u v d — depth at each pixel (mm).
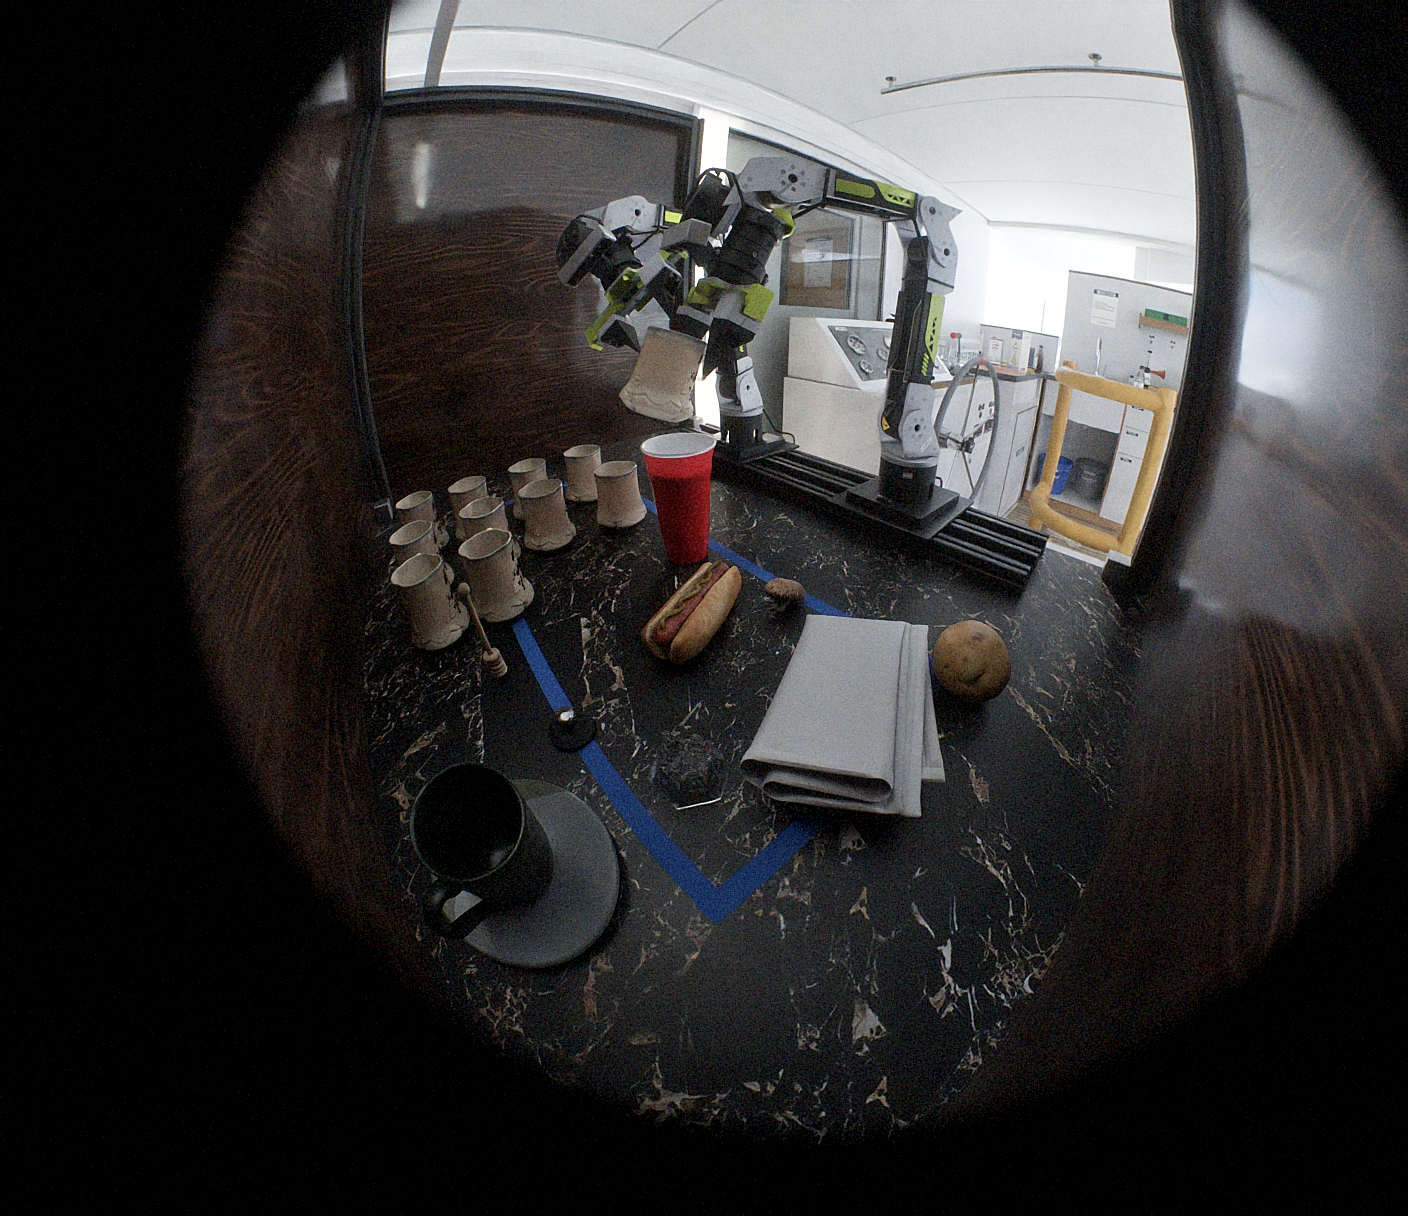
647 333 407
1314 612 92
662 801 257
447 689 297
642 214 514
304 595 183
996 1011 108
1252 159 166
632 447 1021
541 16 484
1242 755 105
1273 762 79
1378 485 61
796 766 232
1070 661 408
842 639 402
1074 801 251
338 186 248
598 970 123
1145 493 1427
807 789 243
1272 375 187
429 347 612
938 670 359
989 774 289
